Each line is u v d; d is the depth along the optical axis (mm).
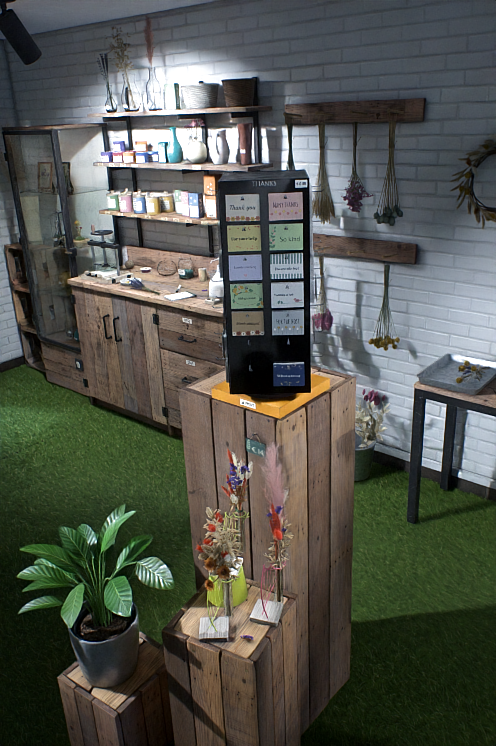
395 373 3358
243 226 1448
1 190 4807
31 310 5127
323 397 1714
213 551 1494
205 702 1613
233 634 1576
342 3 2923
